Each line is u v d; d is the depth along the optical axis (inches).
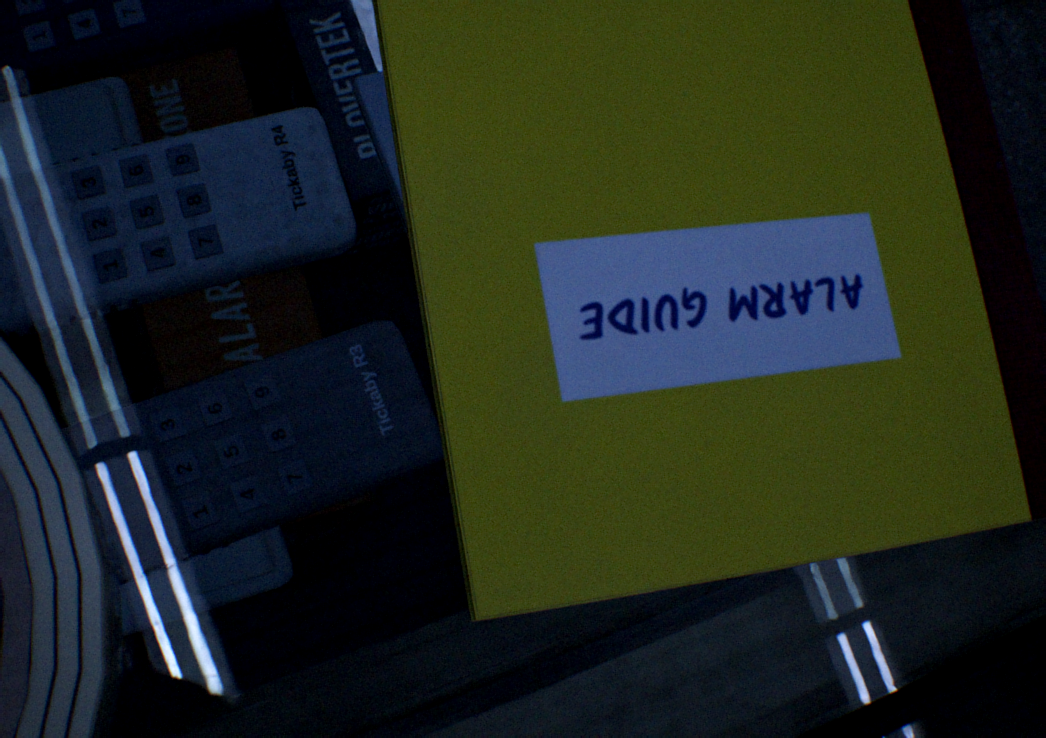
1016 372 9.14
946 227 9.27
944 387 9.00
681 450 8.49
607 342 8.54
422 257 8.40
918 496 8.78
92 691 5.82
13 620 5.79
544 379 8.40
